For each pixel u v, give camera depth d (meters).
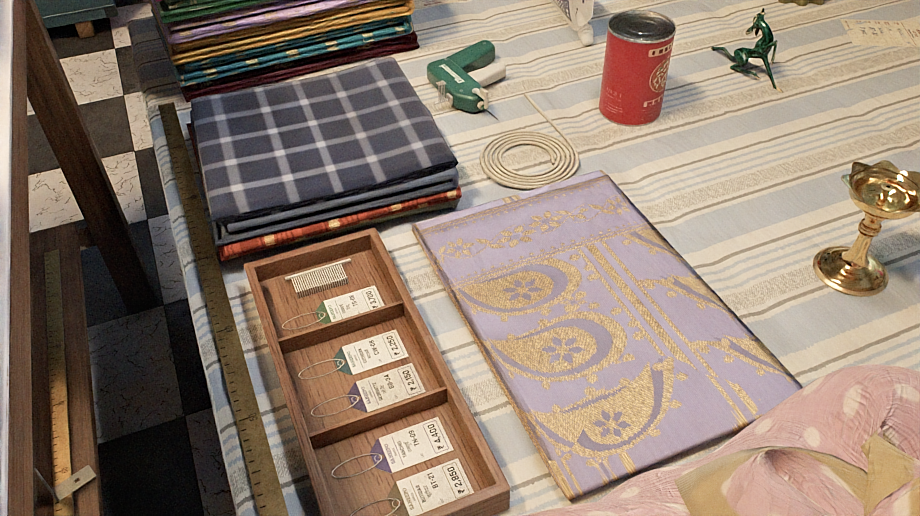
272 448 0.588
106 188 1.165
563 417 0.591
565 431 0.582
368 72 0.888
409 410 0.593
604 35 1.061
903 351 0.648
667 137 0.887
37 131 1.728
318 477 0.537
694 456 0.577
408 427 0.589
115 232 1.219
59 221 1.498
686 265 0.713
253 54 0.947
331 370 0.631
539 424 0.588
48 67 1.022
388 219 0.779
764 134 0.883
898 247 0.741
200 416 1.161
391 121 0.812
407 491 0.549
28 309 0.369
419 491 0.549
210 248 0.747
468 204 0.798
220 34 0.918
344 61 1.007
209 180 0.746
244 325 0.680
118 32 2.070
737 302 0.693
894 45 1.027
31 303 1.066
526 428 0.594
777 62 1.003
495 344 0.648
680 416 0.589
